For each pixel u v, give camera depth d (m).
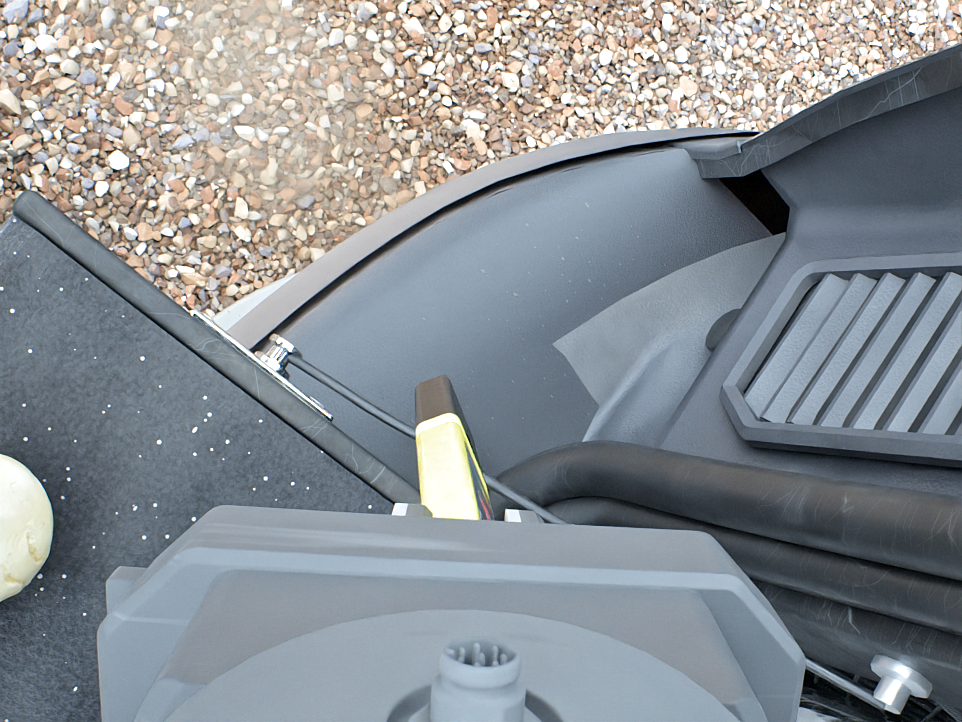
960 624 0.323
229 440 0.408
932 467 0.412
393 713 0.091
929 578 0.336
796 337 0.514
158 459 0.394
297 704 0.095
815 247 0.570
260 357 0.421
